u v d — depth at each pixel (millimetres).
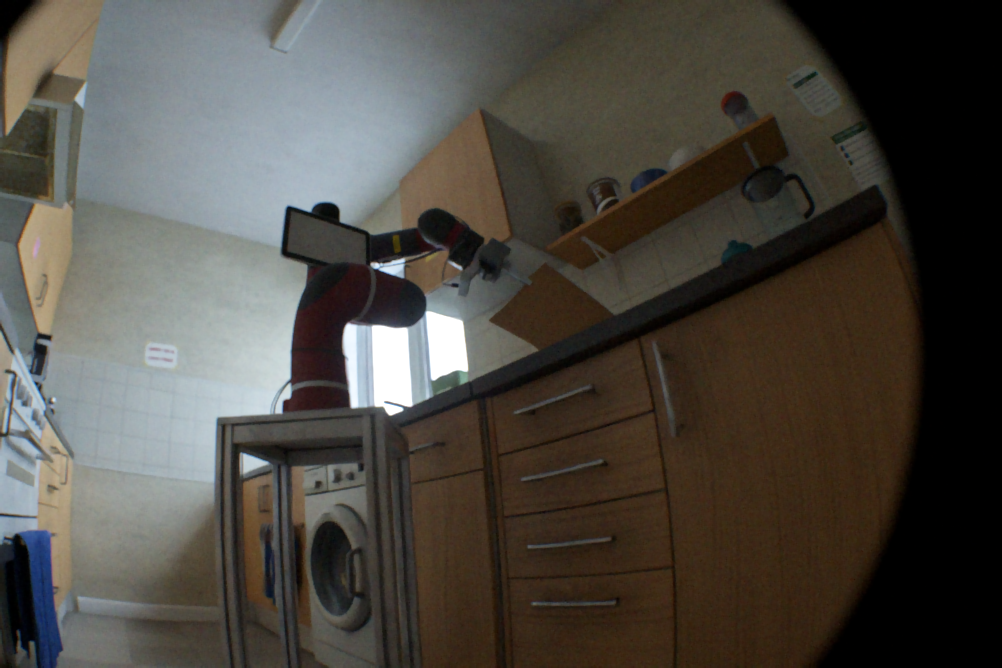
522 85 1989
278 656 1573
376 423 817
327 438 825
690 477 650
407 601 953
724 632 509
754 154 951
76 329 2222
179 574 2145
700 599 569
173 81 1803
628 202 1214
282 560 1022
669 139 1305
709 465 626
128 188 2462
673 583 622
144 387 2405
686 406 684
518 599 886
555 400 877
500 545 966
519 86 2006
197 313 2769
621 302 1427
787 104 902
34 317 1650
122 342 2396
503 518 980
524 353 1754
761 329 584
